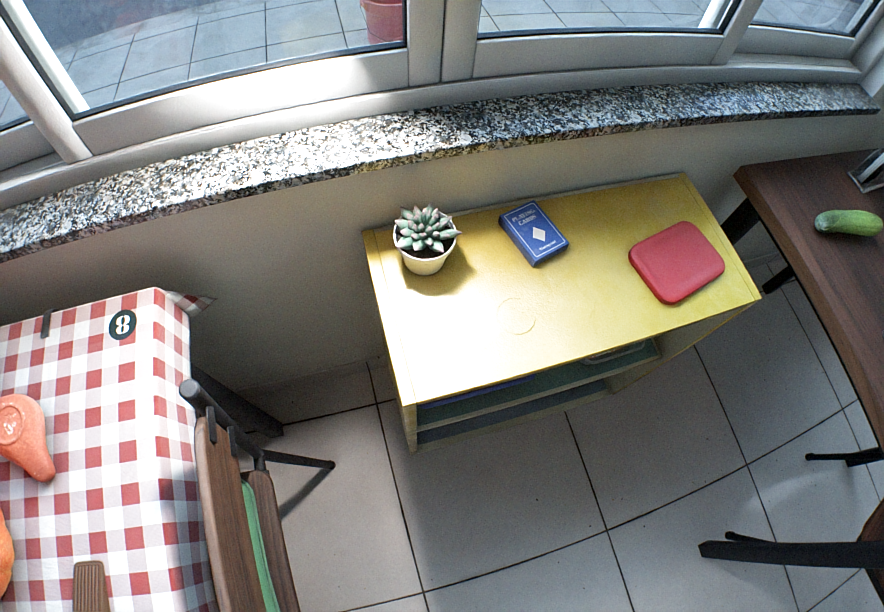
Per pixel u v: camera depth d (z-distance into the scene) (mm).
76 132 415
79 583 359
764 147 758
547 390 870
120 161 465
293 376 1156
